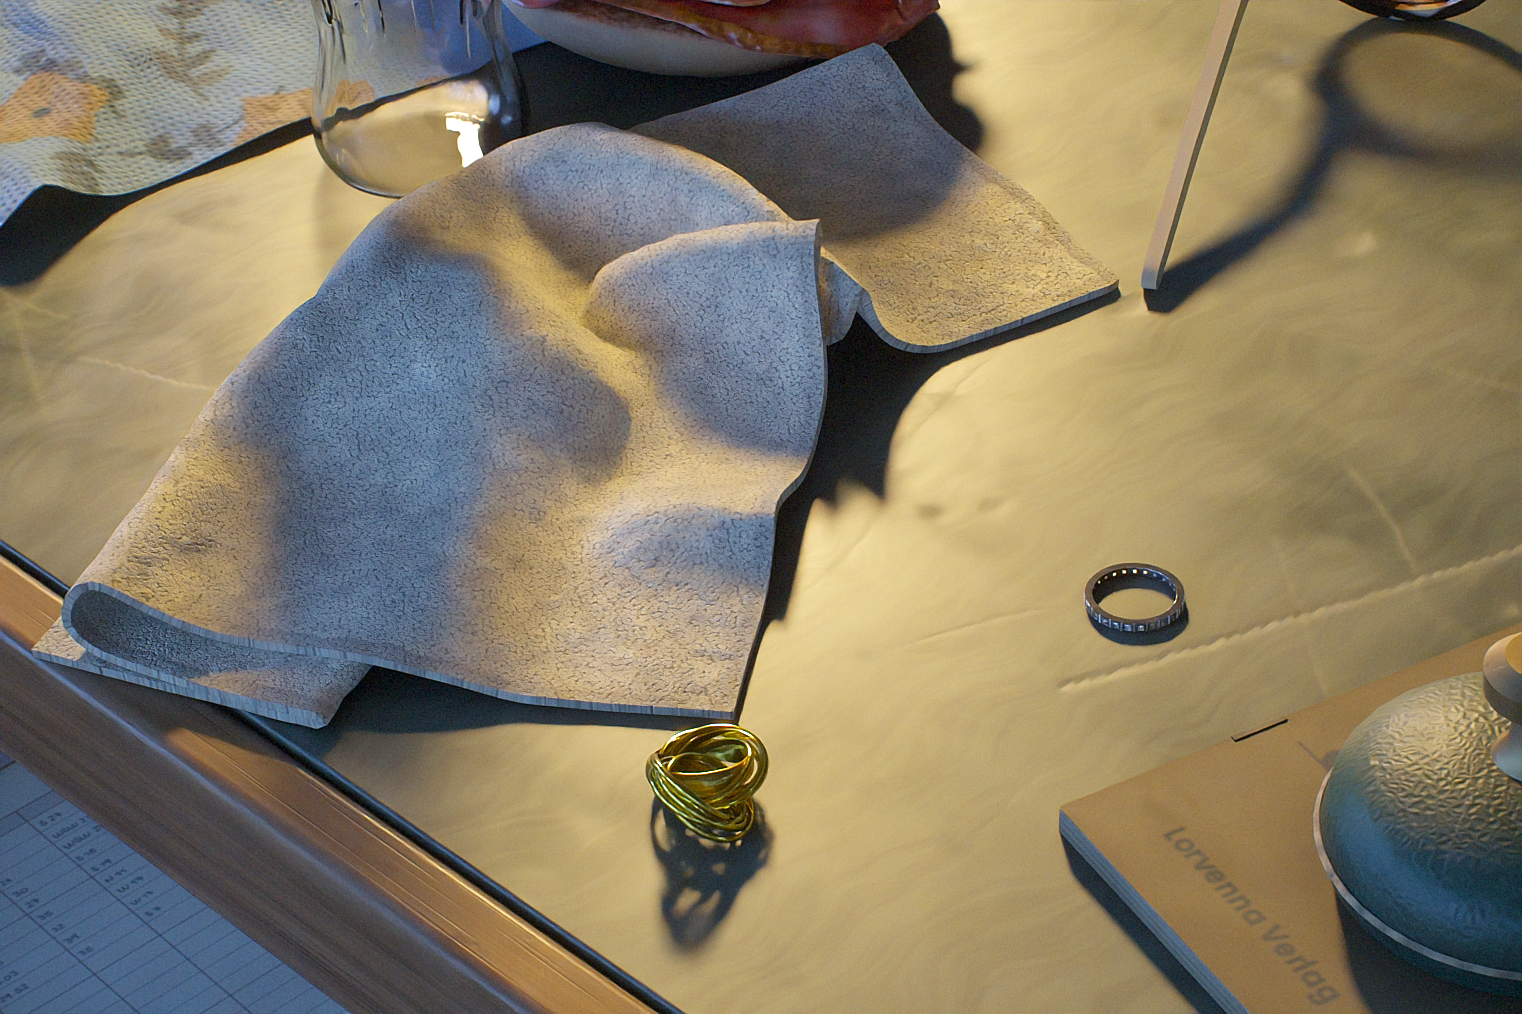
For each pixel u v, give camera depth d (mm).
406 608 694
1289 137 841
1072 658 687
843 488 735
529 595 703
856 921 630
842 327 754
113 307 801
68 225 830
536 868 645
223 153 850
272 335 751
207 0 910
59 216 834
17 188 822
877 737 670
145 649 694
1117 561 711
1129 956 620
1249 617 695
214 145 854
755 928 630
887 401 759
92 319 797
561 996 618
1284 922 617
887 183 819
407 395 741
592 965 628
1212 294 788
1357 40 877
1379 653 685
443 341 745
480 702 683
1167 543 715
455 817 657
